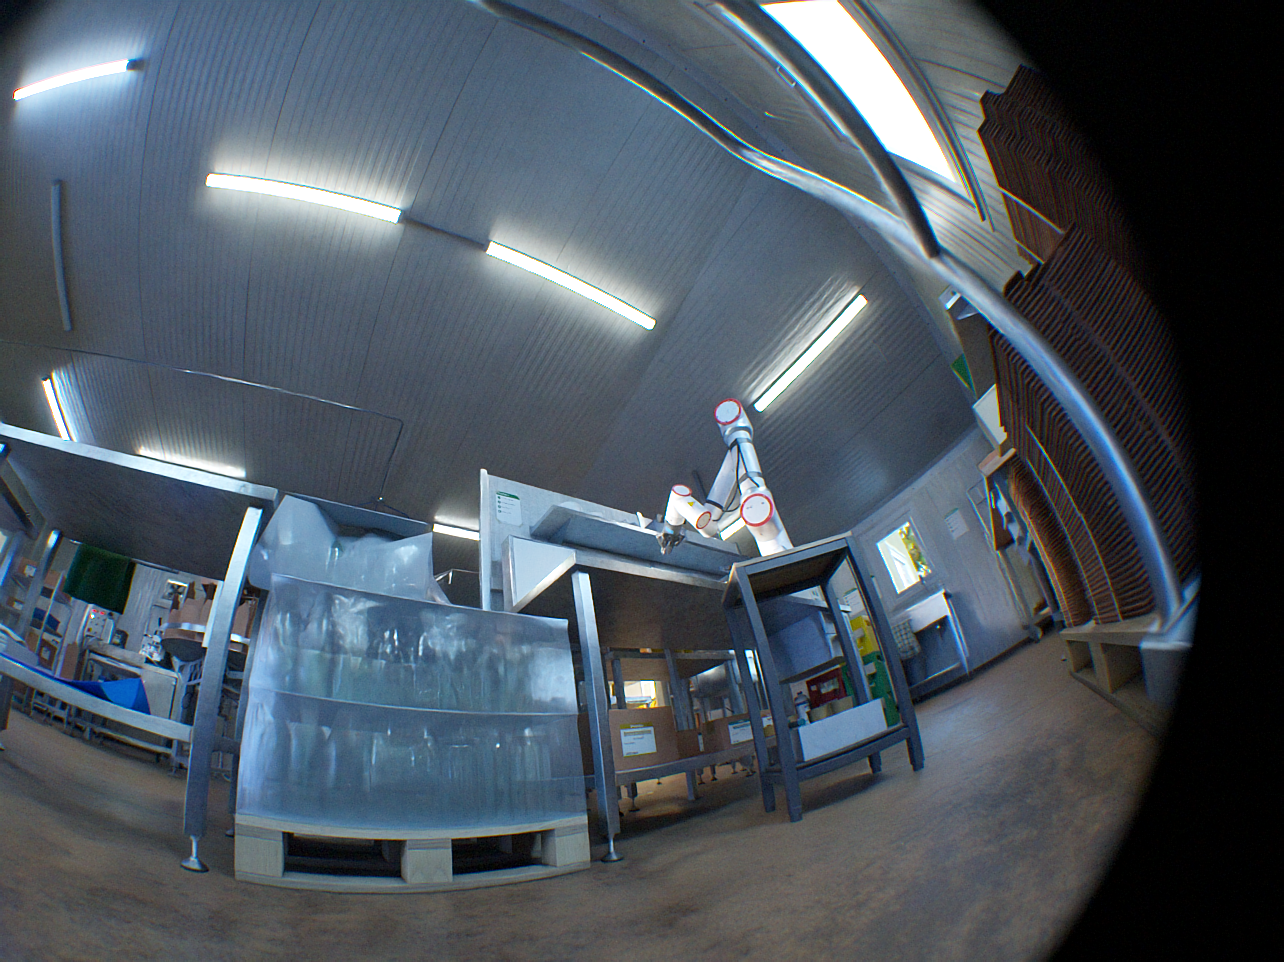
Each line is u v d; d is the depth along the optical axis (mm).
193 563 1182
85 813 471
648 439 3938
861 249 1987
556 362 3333
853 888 261
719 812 1175
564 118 1791
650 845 912
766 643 987
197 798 543
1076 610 283
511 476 4421
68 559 4028
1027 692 512
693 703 5662
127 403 3021
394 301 2788
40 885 128
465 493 4588
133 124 1150
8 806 241
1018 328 114
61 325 2124
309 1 913
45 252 1531
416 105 1670
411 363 3242
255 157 1723
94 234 1669
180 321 2543
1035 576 1618
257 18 900
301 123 1622
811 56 91
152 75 914
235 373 3058
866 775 856
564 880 691
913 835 300
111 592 1074
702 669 2786
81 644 3552
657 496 4432
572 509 2120
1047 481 295
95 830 410
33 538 870
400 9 1103
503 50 1407
